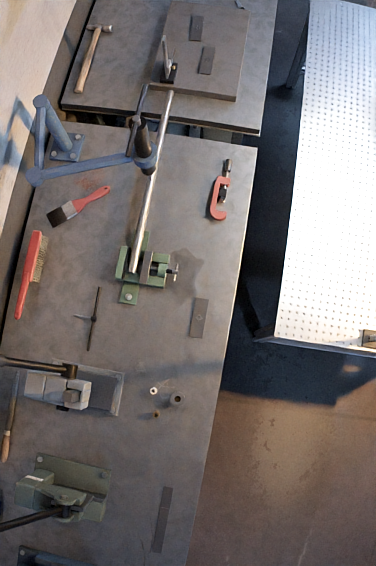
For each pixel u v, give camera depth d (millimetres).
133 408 1442
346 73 1737
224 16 1611
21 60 1245
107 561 1364
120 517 1388
